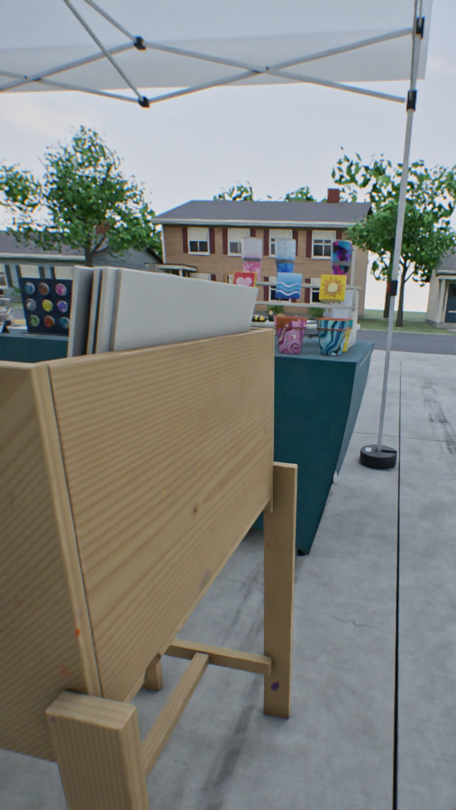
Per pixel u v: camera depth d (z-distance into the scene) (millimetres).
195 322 401
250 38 1919
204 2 1759
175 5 1782
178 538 395
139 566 335
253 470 600
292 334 1253
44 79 2088
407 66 1844
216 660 845
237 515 552
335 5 1734
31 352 1356
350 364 1177
